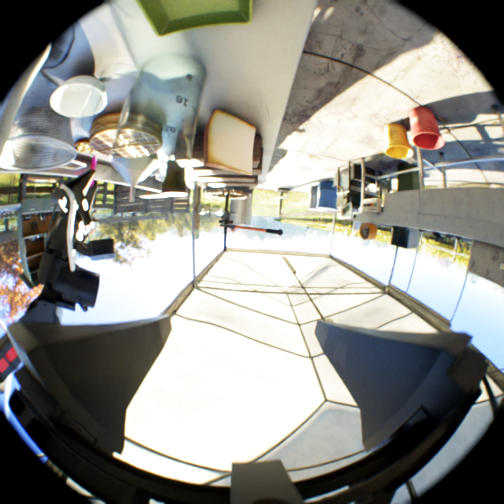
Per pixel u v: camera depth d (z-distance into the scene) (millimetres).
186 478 301
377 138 1167
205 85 149
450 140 496
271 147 388
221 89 162
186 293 2311
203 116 237
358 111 868
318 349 2072
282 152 2204
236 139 260
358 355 54
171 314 1723
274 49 83
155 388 865
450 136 456
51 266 118
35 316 85
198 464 432
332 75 567
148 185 692
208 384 1086
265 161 510
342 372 61
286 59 97
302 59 489
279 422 946
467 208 435
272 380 1364
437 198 720
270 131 299
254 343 1838
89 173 167
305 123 1303
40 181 966
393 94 490
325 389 1418
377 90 536
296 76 664
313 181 3741
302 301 3478
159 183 790
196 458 470
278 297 3609
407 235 1777
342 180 2342
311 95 847
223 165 257
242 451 624
